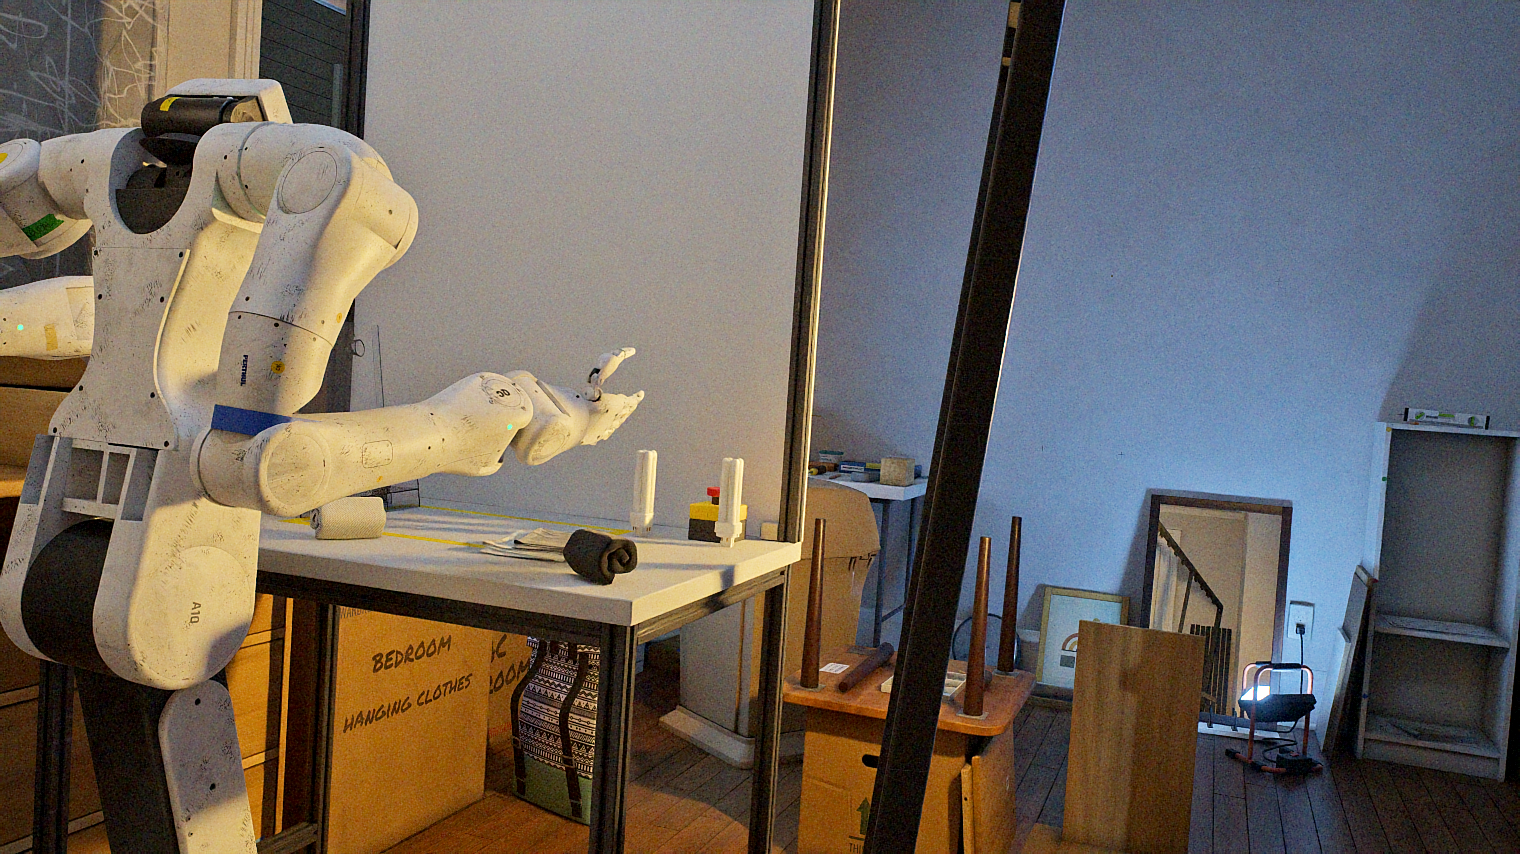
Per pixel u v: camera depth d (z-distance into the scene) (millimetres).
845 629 3400
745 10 1835
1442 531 3820
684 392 1882
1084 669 2755
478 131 2010
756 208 1834
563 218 1955
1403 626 3654
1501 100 3768
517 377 1377
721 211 1855
